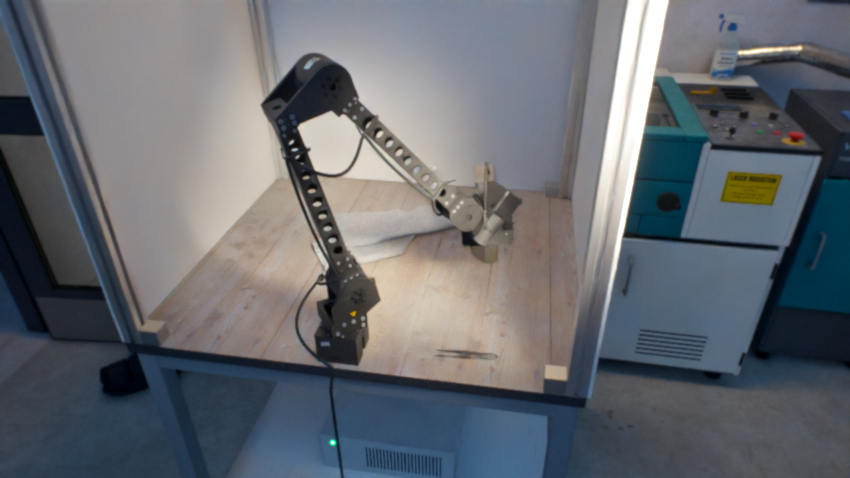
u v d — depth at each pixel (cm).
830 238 202.9
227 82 151.3
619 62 74.5
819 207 198.0
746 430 208.1
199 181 142.0
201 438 207.2
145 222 122.8
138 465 197.7
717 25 239.1
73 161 97.7
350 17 159.8
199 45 137.2
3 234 231.9
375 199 173.1
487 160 174.6
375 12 158.0
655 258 201.9
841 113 200.2
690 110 197.6
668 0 237.8
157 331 116.9
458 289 134.0
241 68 158.0
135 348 119.7
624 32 72.5
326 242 101.2
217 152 149.2
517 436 177.9
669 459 197.9
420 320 124.5
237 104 157.4
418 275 139.0
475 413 185.8
